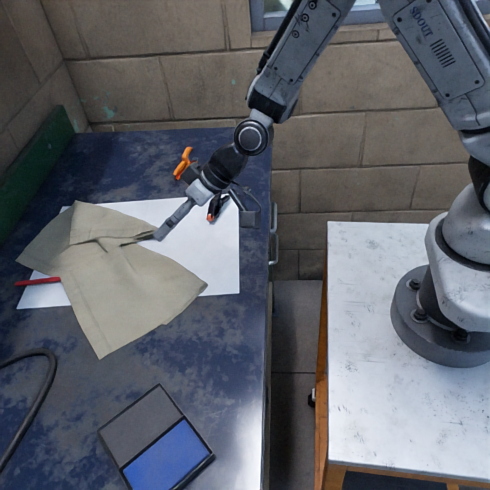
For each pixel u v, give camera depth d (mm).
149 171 1064
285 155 1403
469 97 397
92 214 928
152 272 813
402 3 358
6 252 894
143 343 707
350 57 1163
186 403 628
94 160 1121
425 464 532
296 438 1405
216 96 1266
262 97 512
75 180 1062
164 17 1115
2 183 917
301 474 1329
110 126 1361
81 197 1010
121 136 1198
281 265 1809
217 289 776
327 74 1200
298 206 1565
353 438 560
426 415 574
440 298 511
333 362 639
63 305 779
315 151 1385
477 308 472
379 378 616
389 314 691
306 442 1394
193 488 547
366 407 588
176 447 571
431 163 1397
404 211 1553
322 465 1140
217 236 876
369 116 1286
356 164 1413
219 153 562
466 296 484
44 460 588
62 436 609
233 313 735
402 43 385
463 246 509
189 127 1347
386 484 1008
